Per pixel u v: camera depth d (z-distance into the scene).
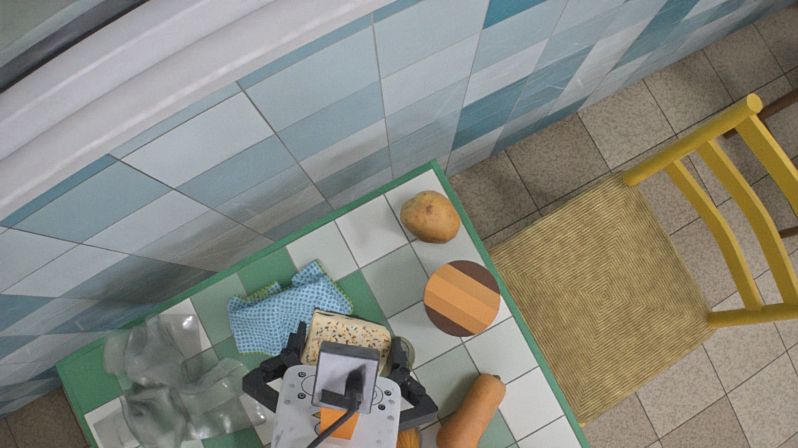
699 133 0.888
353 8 0.501
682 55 1.626
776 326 1.568
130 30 0.444
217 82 0.501
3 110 0.437
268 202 0.982
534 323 1.133
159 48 0.471
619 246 1.155
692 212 1.612
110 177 0.588
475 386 0.801
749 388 1.547
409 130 1.004
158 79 0.490
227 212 0.916
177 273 1.103
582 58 1.112
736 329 1.569
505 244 1.154
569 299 1.144
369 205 0.870
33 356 1.095
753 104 0.762
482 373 0.839
